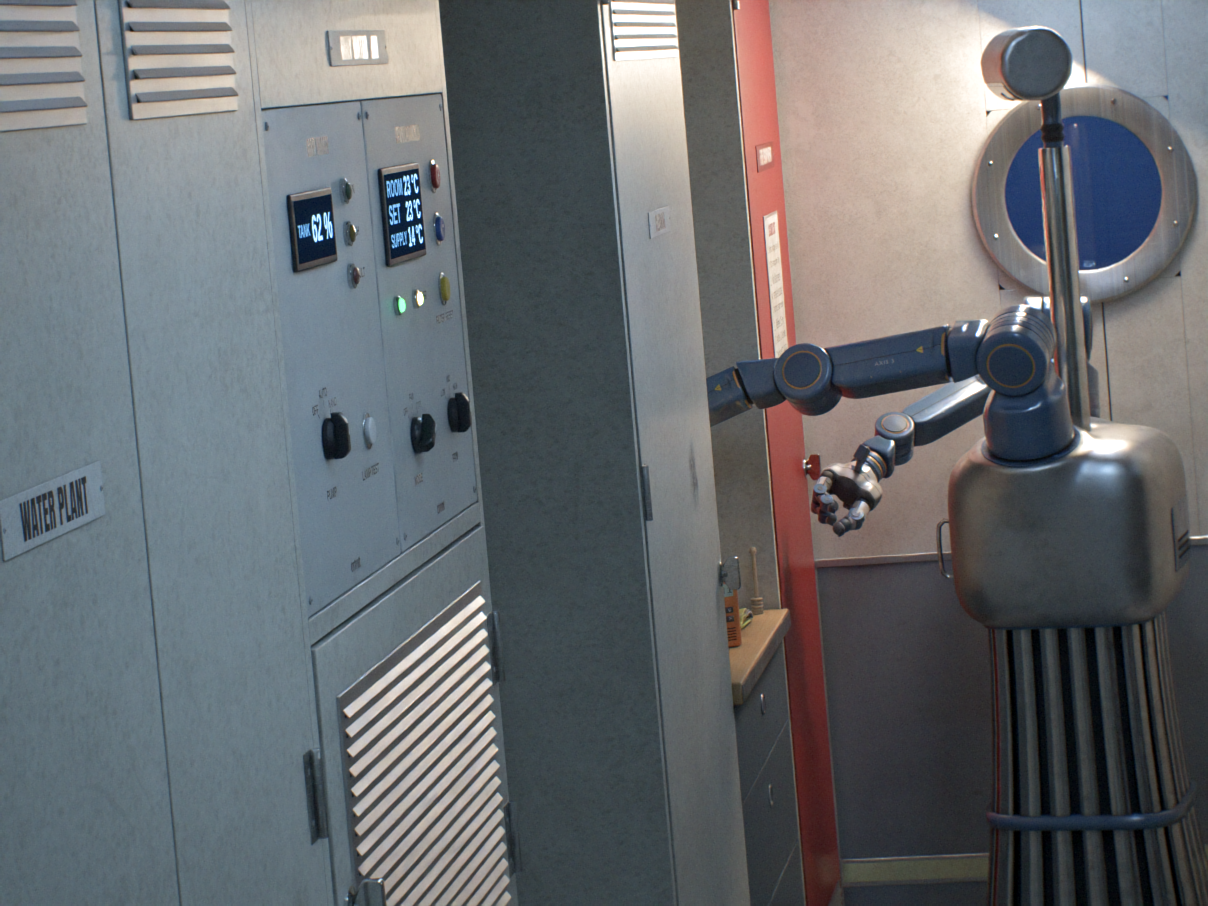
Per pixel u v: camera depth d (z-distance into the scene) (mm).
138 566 2322
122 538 2292
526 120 4455
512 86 4454
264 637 2621
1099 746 5612
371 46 3126
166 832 2342
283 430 2732
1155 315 6312
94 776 2200
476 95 4463
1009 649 5642
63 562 2169
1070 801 5621
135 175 2379
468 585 3369
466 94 4465
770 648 5579
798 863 5879
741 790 5237
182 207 2486
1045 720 5638
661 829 4507
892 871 6484
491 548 4513
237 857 2507
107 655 2243
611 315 4458
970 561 5598
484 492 4508
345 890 2809
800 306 6423
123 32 2370
